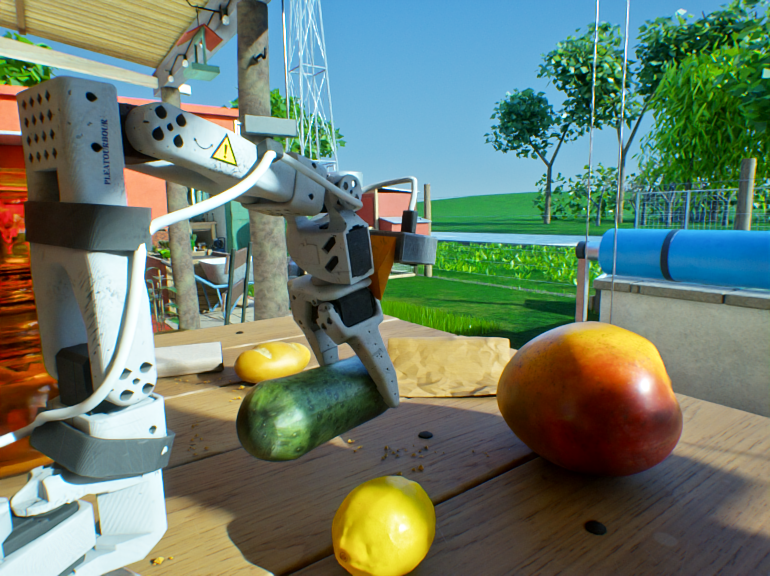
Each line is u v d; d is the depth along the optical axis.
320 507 0.346
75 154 0.198
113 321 0.206
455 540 0.308
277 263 2.132
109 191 0.210
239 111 2.049
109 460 0.216
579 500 0.348
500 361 0.627
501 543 0.304
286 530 0.322
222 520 0.333
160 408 0.237
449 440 0.445
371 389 0.353
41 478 0.214
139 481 0.239
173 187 3.324
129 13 2.648
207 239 11.342
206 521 0.332
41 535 0.207
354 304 0.353
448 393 0.556
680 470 0.385
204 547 0.306
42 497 0.215
